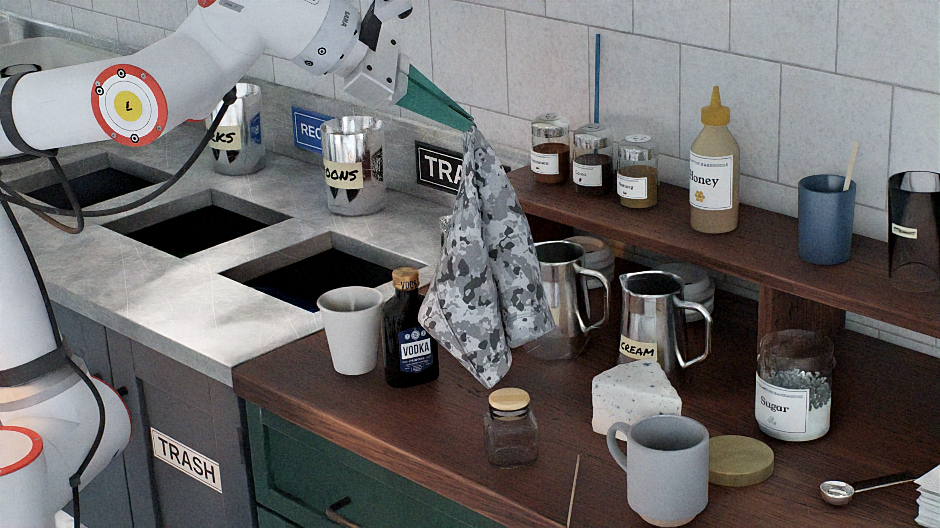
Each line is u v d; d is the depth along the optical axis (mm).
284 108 2694
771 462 1690
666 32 2085
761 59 1990
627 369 1784
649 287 1898
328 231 2404
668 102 2118
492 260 1746
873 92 1889
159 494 2265
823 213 1846
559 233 2291
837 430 1777
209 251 2348
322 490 1961
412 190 2520
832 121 1943
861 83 1897
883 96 1881
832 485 1653
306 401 1897
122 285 2245
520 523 1669
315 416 1882
